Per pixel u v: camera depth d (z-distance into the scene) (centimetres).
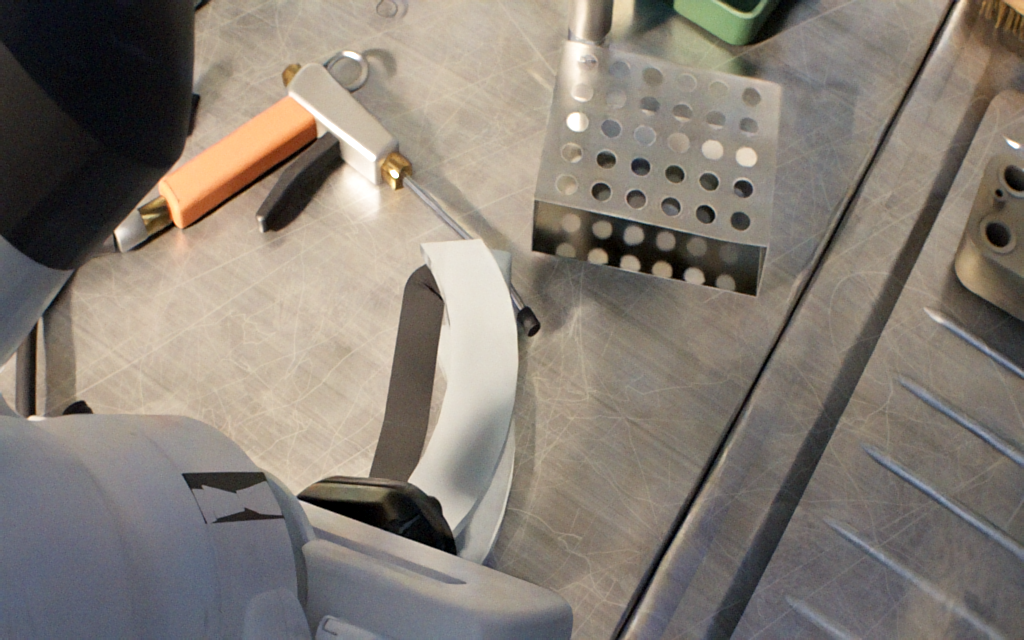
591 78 83.1
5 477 32.5
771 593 75.9
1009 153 83.6
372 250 83.1
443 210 82.5
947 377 81.2
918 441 79.5
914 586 76.1
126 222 81.8
